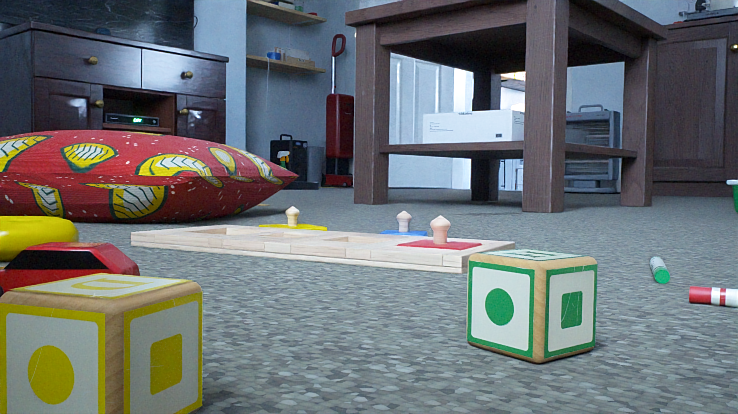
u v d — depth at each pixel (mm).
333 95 4709
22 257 298
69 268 298
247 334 257
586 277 232
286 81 4611
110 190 786
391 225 872
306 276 411
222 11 3581
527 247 609
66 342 143
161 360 154
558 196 1286
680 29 3097
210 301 324
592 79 3814
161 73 2863
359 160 1572
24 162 806
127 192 783
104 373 140
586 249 599
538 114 1273
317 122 4853
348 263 469
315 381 199
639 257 541
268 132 4506
